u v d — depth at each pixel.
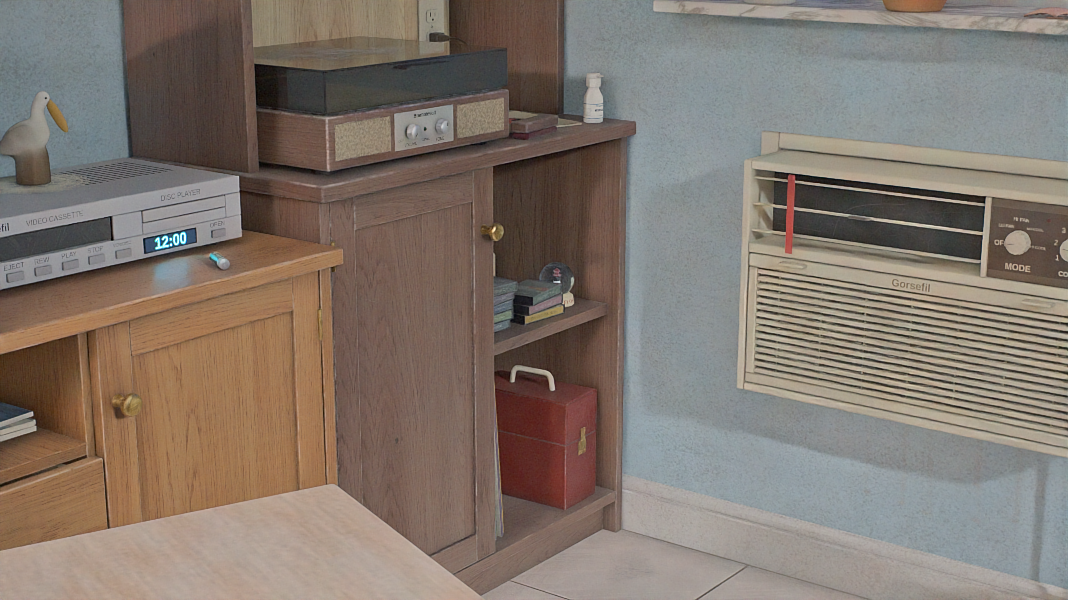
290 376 2.199
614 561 2.888
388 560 1.425
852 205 2.565
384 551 1.444
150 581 1.382
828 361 2.561
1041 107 2.398
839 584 2.767
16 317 1.853
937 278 2.415
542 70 2.897
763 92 2.678
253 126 2.307
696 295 2.842
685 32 2.745
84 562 1.420
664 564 2.876
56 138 2.368
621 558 2.901
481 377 2.604
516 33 2.915
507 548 2.740
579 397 2.881
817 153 2.634
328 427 2.267
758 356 2.638
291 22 2.682
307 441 2.238
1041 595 2.543
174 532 1.486
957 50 2.459
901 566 2.686
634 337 2.943
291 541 1.466
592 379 2.972
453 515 2.611
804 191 2.612
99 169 2.263
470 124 2.496
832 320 2.541
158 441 2.026
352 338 2.340
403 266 2.415
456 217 2.499
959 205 2.455
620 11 2.817
